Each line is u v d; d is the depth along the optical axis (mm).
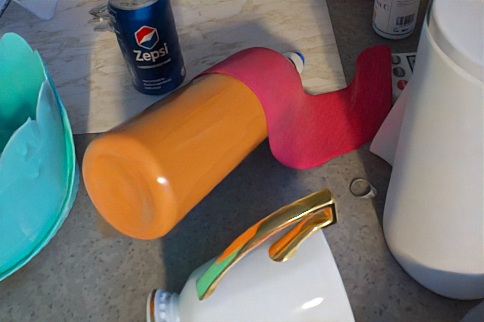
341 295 285
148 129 307
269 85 407
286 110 425
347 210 407
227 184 428
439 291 350
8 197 328
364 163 443
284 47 569
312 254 295
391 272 367
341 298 285
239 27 600
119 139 296
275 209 409
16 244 357
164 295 312
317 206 285
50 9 626
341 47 569
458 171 263
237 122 360
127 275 368
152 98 509
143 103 503
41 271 371
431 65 250
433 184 286
